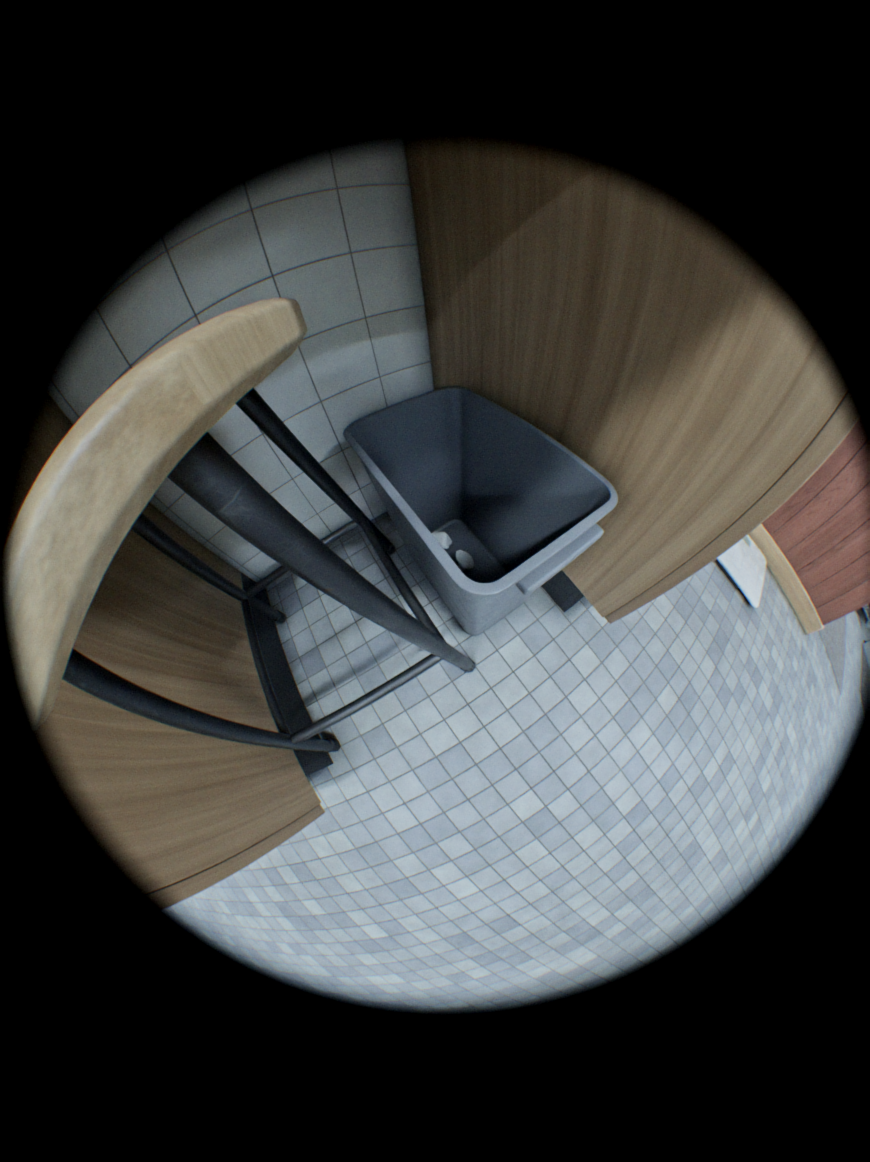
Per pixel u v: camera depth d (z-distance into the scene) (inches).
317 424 14.10
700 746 11.99
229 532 15.37
